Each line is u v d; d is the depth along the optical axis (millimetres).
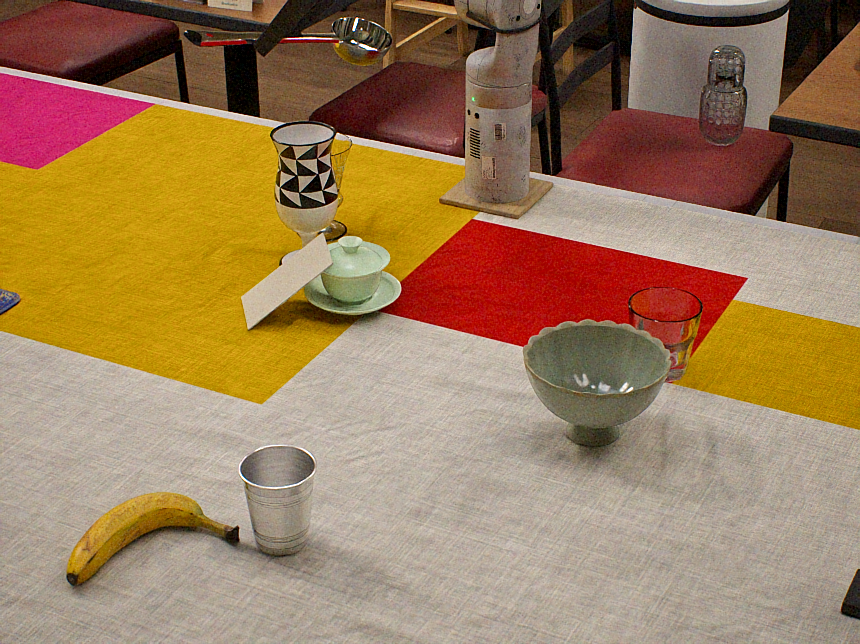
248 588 1513
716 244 2150
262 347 1911
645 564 1543
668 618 1473
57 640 1448
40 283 2056
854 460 1698
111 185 2324
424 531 1590
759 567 1539
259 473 1569
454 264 2100
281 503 1515
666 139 3301
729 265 2096
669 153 3237
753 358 1885
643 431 1748
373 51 2005
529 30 2145
